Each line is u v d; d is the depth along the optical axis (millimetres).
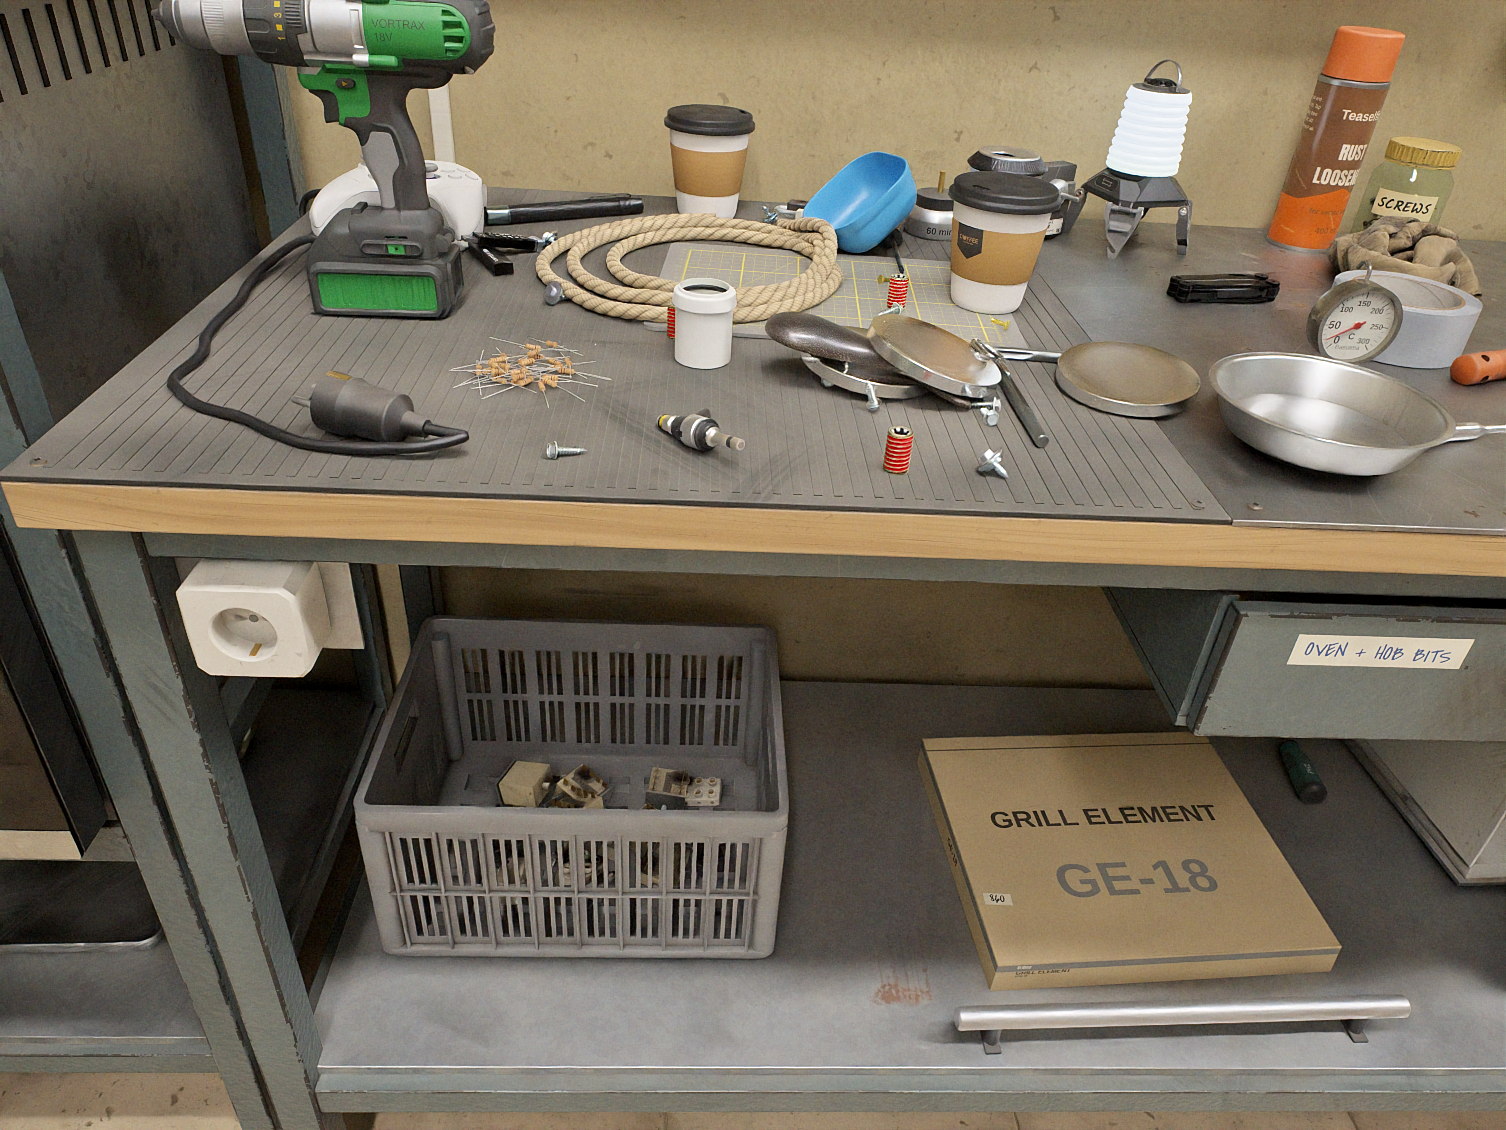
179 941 934
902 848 1233
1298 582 680
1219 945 1094
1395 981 1121
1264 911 1135
